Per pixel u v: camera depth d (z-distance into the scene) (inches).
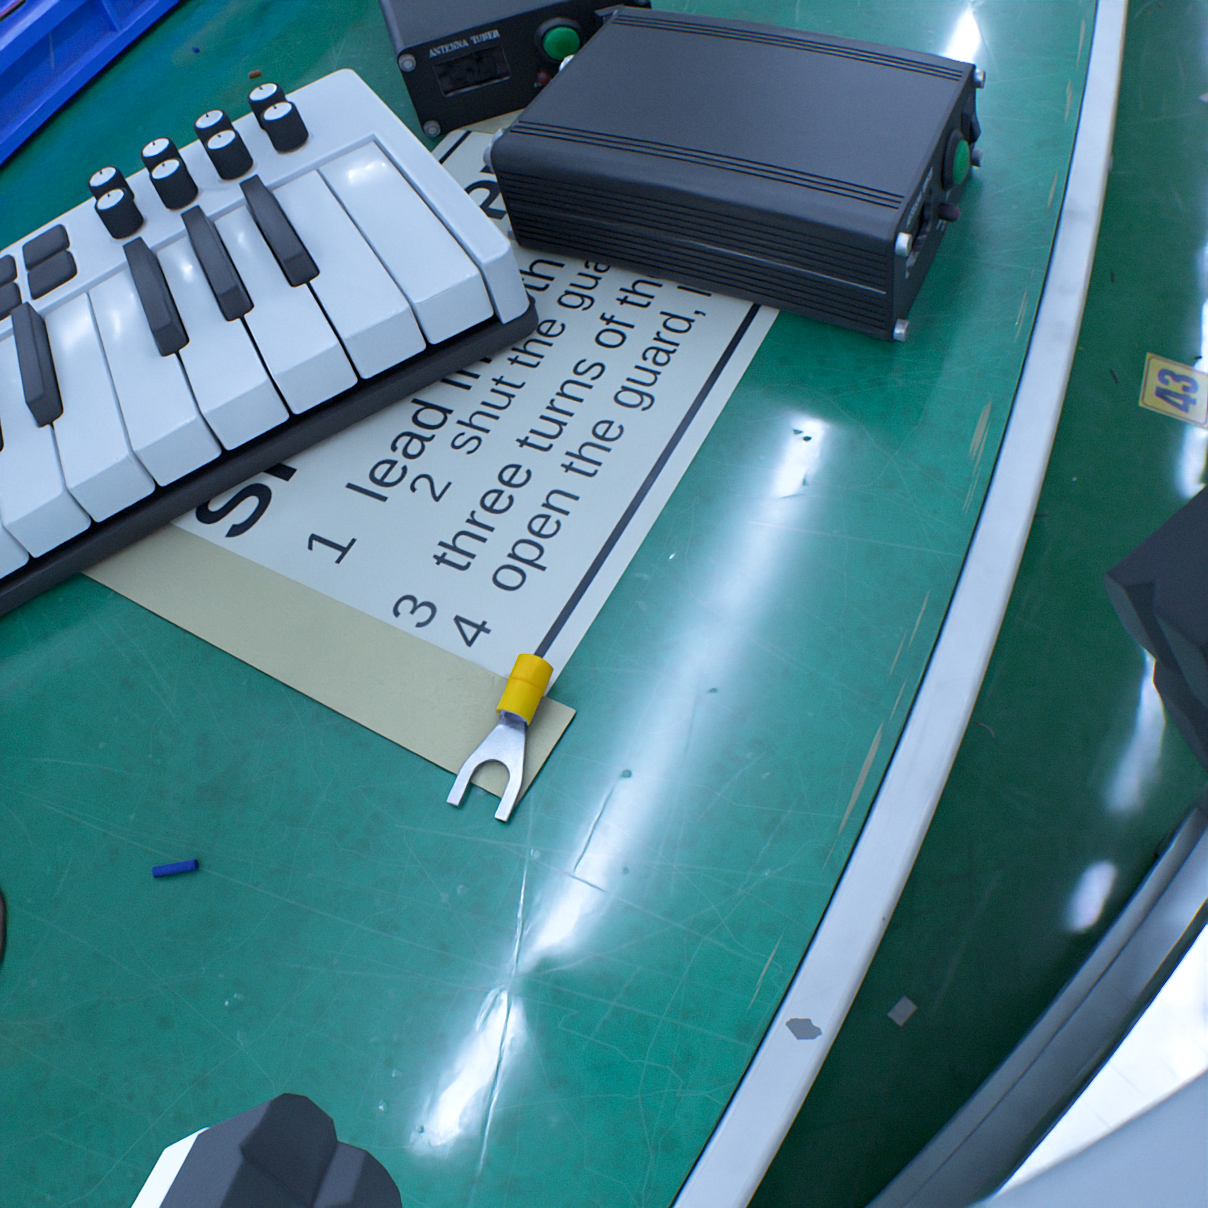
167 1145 8.19
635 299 11.33
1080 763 35.69
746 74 10.55
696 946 7.75
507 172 11.26
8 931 9.75
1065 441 42.62
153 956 9.15
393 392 11.35
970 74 9.61
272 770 9.76
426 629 9.99
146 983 9.03
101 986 9.15
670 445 10.18
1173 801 33.47
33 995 9.30
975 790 36.81
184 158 13.62
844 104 9.84
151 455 10.93
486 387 11.32
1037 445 8.84
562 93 11.30
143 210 13.21
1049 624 38.88
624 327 11.16
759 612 9.00
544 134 10.96
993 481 8.87
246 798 9.69
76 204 16.46
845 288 9.67
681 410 10.35
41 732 10.87
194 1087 8.39
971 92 9.84
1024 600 39.79
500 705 9.01
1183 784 33.60
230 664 10.53
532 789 8.86
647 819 8.40
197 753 10.12
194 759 10.09
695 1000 7.54
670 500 9.88
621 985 7.78
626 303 11.34
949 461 9.10
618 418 10.55
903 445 9.35
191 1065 8.51
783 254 9.80
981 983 33.20
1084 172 10.30
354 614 10.32
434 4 13.46
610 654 9.27
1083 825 34.51
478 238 10.76
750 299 10.63
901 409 9.55
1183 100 50.66
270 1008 8.57
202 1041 8.59
